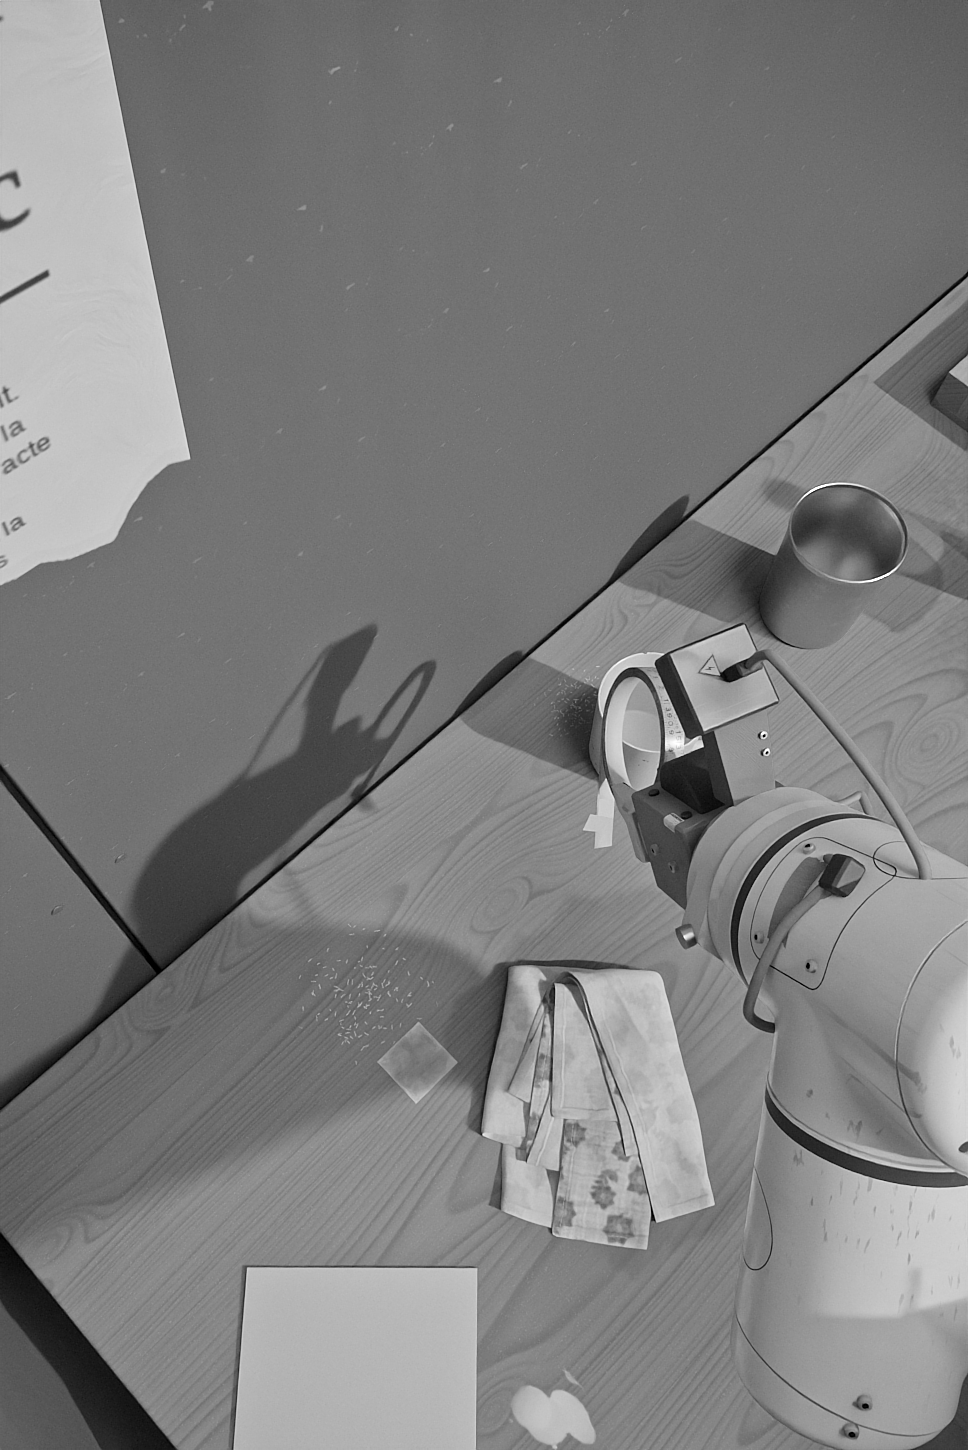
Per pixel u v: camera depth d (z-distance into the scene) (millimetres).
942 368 1192
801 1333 530
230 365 500
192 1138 879
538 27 495
